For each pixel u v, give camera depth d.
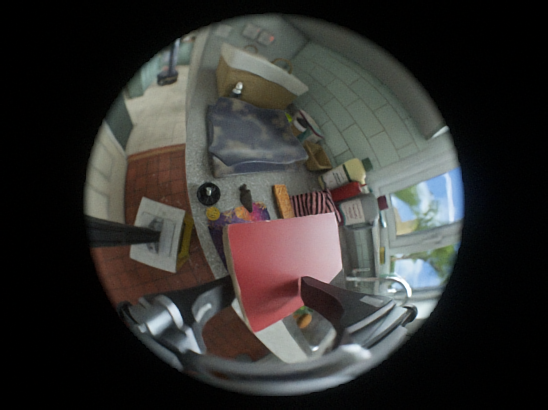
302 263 0.105
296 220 0.116
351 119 0.330
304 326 0.371
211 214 0.198
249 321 0.058
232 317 0.728
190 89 0.355
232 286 0.079
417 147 0.142
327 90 0.340
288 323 0.208
